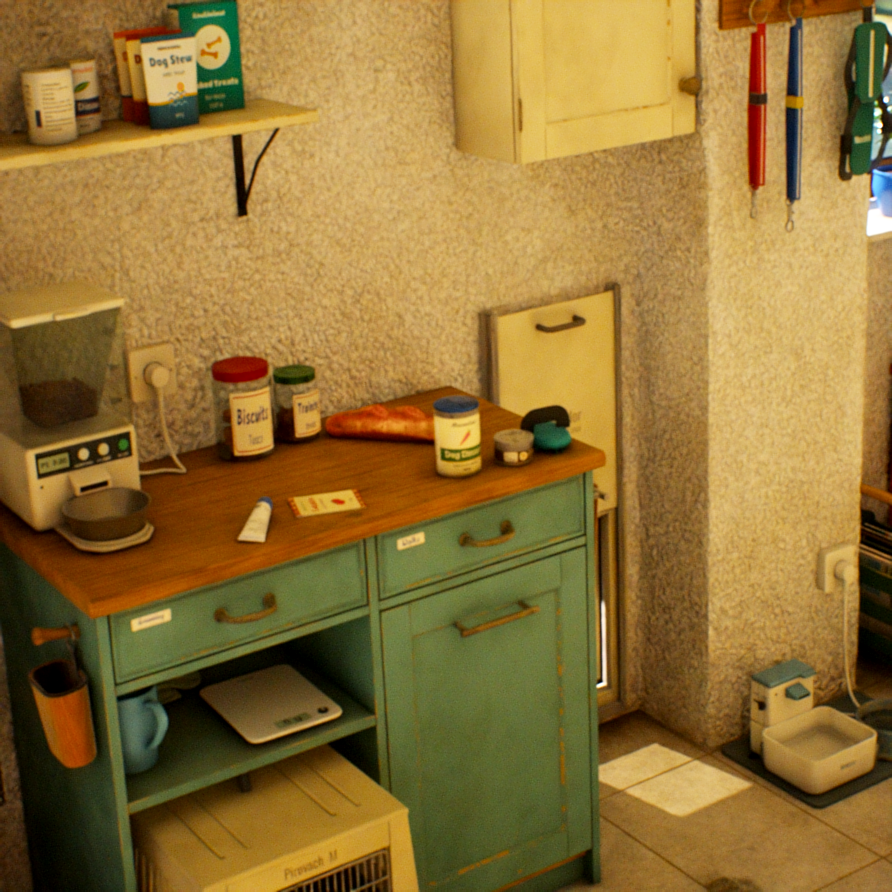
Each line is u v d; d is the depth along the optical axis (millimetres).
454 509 2975
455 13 3321
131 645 2712
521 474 3045
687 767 3783
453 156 3417
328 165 3268
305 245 3278
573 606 3202
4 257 2962
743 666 3855
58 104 2781
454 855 3186
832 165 3662
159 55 2865
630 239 3710
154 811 2903
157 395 3124
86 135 2867
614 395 3744
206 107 3011
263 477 3084
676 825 3575
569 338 3641
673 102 3412
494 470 3066
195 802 2924
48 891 3171
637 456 3852
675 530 3795
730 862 3444
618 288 3677
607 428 3754
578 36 3259
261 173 3195
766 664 3894
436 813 3139
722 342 3600
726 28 3395
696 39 3430
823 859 3439
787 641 3916
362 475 3072
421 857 3134
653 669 3960
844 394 3838
